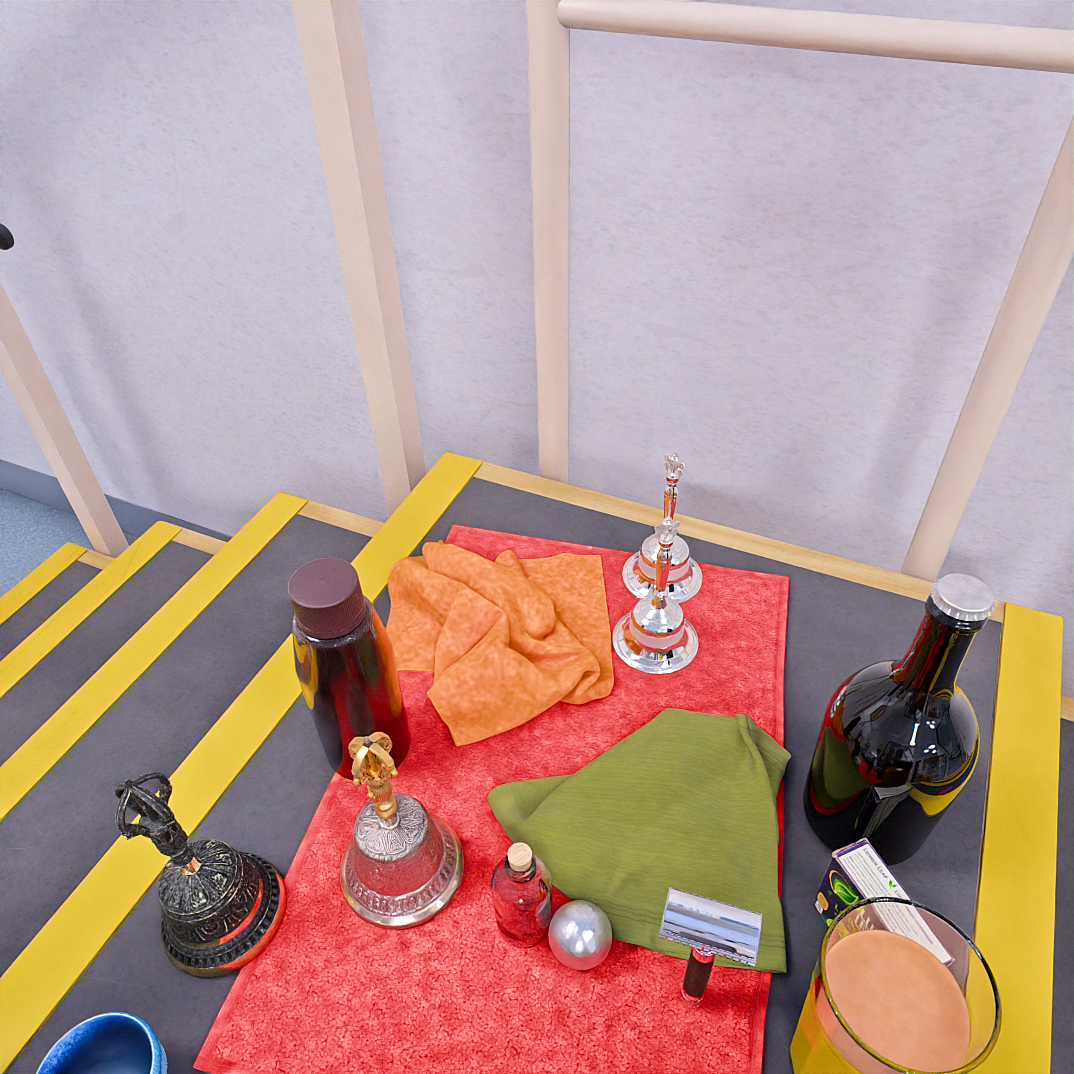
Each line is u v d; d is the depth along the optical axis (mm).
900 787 553
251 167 1079
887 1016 461
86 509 1494
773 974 586
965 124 735
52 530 1843
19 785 880
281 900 617
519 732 724
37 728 1113
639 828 637
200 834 670
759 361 959
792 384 960
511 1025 563
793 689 754
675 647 768
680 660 770
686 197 875
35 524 1859
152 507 1726
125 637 1220
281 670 784
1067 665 1049
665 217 897
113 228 1254
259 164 1071
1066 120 704
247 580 1080
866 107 757
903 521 1015
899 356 889
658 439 1087
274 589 1068
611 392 1071
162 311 1327
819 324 902
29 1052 563
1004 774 690
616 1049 552
